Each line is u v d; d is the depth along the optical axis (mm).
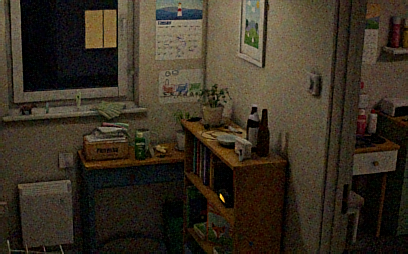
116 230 4425
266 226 3327
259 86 3538
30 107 4014
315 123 2990
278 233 3363
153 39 4146
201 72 4311
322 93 2878
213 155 3674
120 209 4393
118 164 3956
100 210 4348
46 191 4086
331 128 2865
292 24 3128
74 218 4303
